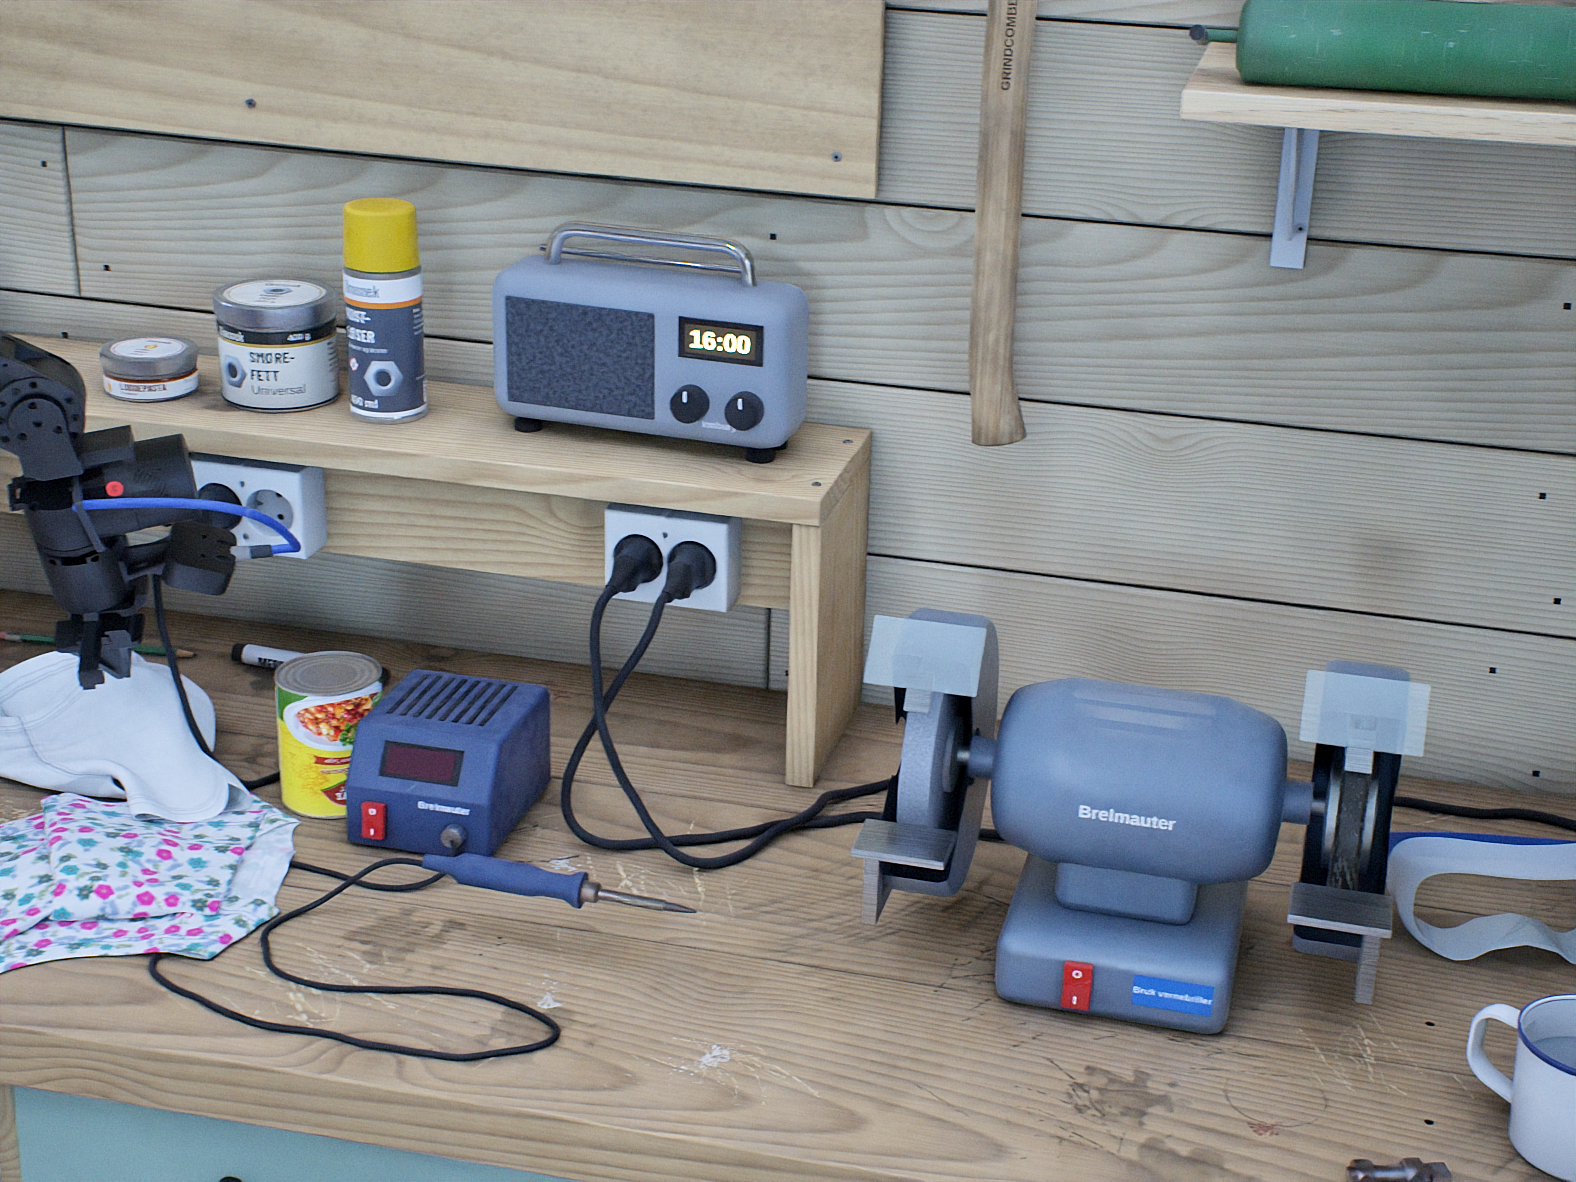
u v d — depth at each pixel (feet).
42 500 5.428
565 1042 4.863
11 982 5.027
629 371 5.796
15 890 5.289
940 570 6.222
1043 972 4.971
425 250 6.242
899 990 5.079
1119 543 6.072
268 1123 4.813
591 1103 4.671
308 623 6.762
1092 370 5.918
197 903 5.251
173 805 5.682
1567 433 5.692
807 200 5.939
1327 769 5.276
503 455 5.830
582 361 5.824
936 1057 4.851
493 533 6.034
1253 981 5.161
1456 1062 4.905
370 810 5.512
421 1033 4.881
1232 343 5.806
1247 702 6.149
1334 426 5.822
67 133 6.369
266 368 6.017
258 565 6.730
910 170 5.842
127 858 5.348
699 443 5.960
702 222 6.024
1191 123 5.634
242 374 6.038
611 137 5.896
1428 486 5.821
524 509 5.987
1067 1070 4.824
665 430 5.844
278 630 6.731
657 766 6.016
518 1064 4.787
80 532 5.470
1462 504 5.817
